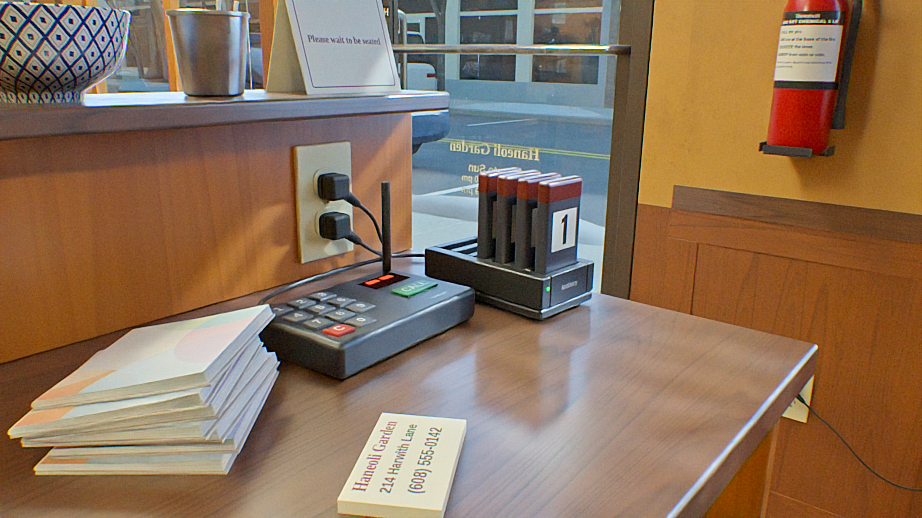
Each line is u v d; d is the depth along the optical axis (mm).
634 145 1667
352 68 702
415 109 709
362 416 439
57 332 530
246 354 429
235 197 629
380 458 379
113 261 553
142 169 558
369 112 661
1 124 428
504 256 629
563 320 606
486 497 359
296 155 666
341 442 409
